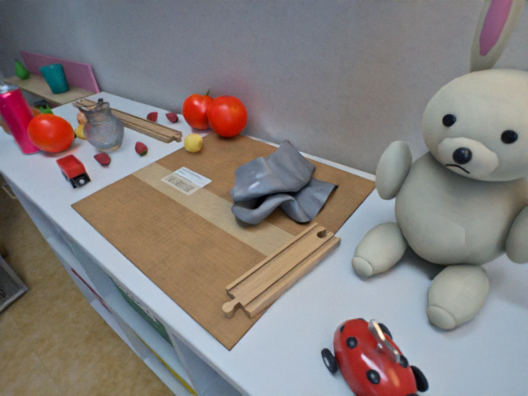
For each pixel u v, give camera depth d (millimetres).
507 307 295
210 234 398
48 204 479
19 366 1039
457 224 268
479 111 220
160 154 588
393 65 405
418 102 409
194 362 504
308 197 434
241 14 511
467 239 270
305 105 526
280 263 337
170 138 622
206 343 286
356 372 229
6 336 1133
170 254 374
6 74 1583
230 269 350
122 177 530
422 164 299
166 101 780
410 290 319
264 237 388
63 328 1150
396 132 450
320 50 458
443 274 291
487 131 217
